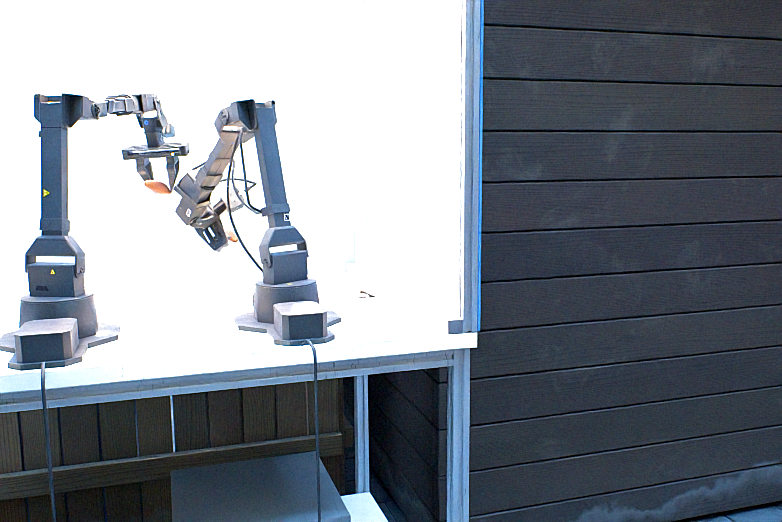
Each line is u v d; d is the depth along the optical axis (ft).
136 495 7.164
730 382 7.668
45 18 5.683
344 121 6.538
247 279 6.389
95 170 5.951
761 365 7.765
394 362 4.339
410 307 5.147
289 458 5.697
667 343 7.344
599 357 7.116
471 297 4.388
